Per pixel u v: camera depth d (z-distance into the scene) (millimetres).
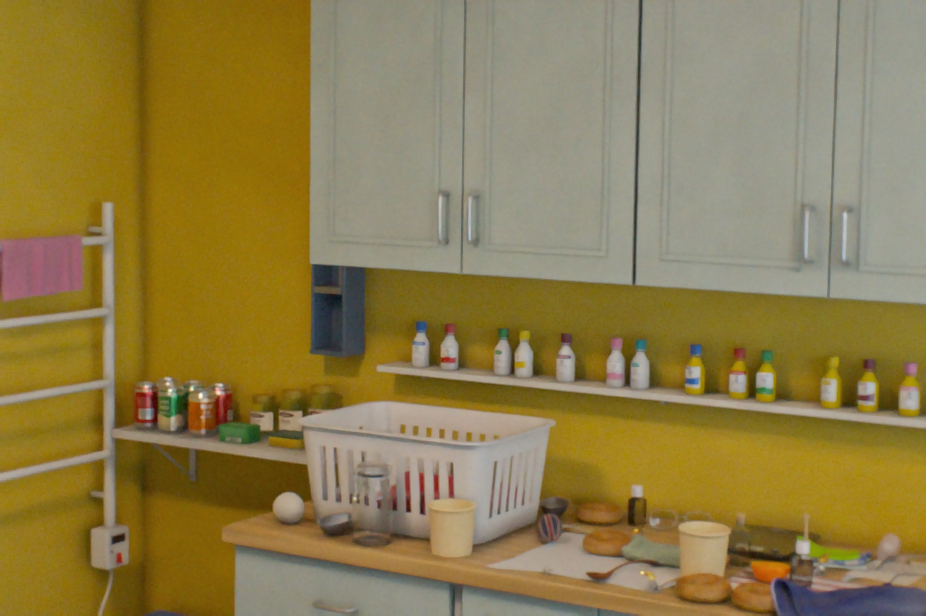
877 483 3495
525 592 3230
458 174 3585
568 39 3426
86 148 4278
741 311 3620
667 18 3308
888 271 3120
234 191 4308
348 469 3802
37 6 4105
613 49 3376
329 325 4162
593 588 3165
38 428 4198
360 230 3727
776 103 3209
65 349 4260
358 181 3720
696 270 3320
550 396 3879
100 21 4291
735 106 3252
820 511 3564
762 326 3598
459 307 3987
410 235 3660
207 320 4388
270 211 4254
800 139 3187
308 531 3578
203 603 4471
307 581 3527
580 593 3168
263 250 4275
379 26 3659
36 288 4020
